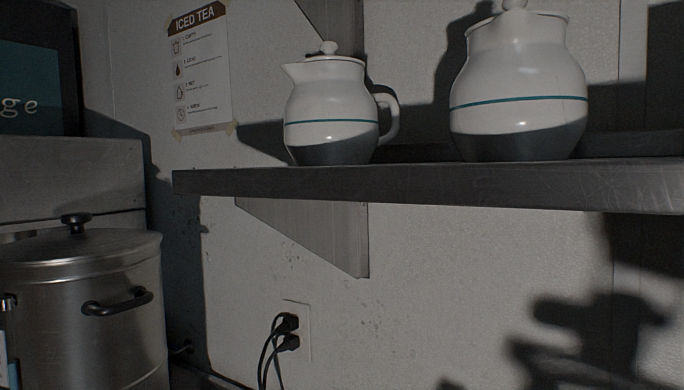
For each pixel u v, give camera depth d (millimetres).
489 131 334
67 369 529
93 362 544
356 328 699
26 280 510
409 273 631
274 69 760
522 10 311
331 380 742
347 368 718
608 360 485
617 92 458
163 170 1004
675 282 442
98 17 1128
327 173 334
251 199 466
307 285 757
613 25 455
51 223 811
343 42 620
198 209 933
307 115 443
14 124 1041
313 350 761
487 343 568
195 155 923
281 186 365
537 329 529
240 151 834
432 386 624
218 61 848
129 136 1085
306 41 711
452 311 595
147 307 611
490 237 554
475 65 348
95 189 868
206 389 916
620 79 453
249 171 388
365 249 670
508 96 322
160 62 973
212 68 861
